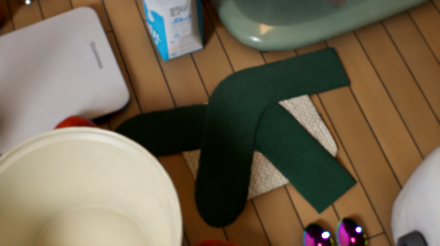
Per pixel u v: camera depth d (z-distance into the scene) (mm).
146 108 871
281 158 827
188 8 819
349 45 909
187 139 841
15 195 746
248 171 820
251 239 787
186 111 859
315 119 854
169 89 883
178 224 680
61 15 919
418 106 863
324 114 861
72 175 772
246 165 823
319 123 851
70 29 907
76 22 912
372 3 896
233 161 826
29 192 759
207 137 839
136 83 888
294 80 877
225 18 899
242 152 830
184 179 824
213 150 831
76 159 756
